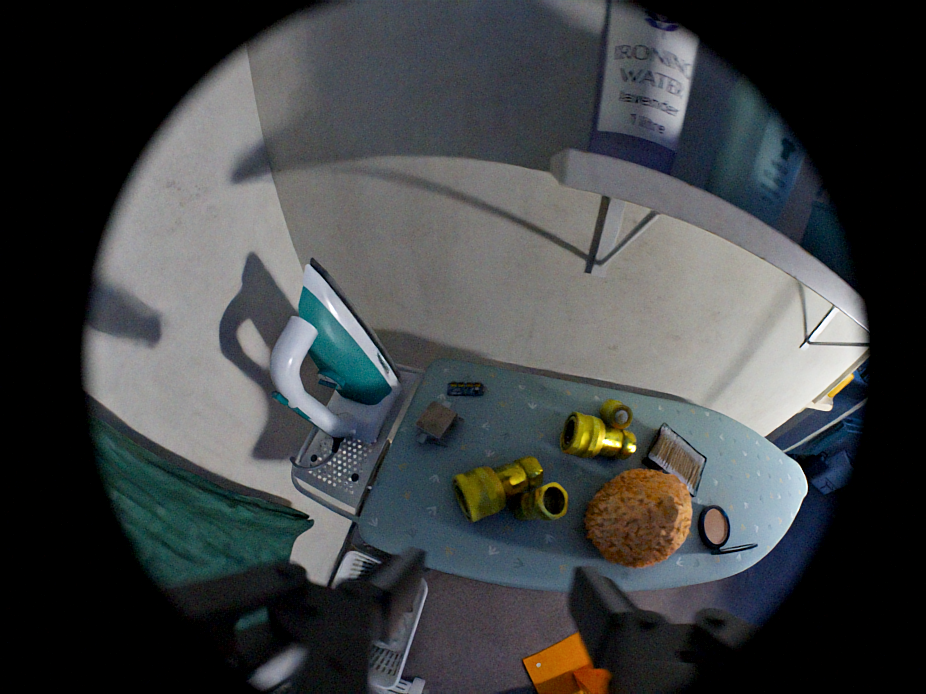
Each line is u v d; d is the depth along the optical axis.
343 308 0.274
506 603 0.692
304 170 0.263
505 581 0.216
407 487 0.299
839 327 0.154
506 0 0.081
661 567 0.199
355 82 0.164
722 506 0.235
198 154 0.132
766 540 0.168
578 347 0.411
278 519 0.310
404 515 0.272
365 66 0.148
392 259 0.369
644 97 0.084
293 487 0.463
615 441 0.296
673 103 0.079
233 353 0.299
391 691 0.325
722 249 0.209
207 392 0.251
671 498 0.178
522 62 0.136
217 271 0.237
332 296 0.257
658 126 0.095
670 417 0.368
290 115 0.191
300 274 0.422
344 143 0.232
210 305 0.239
